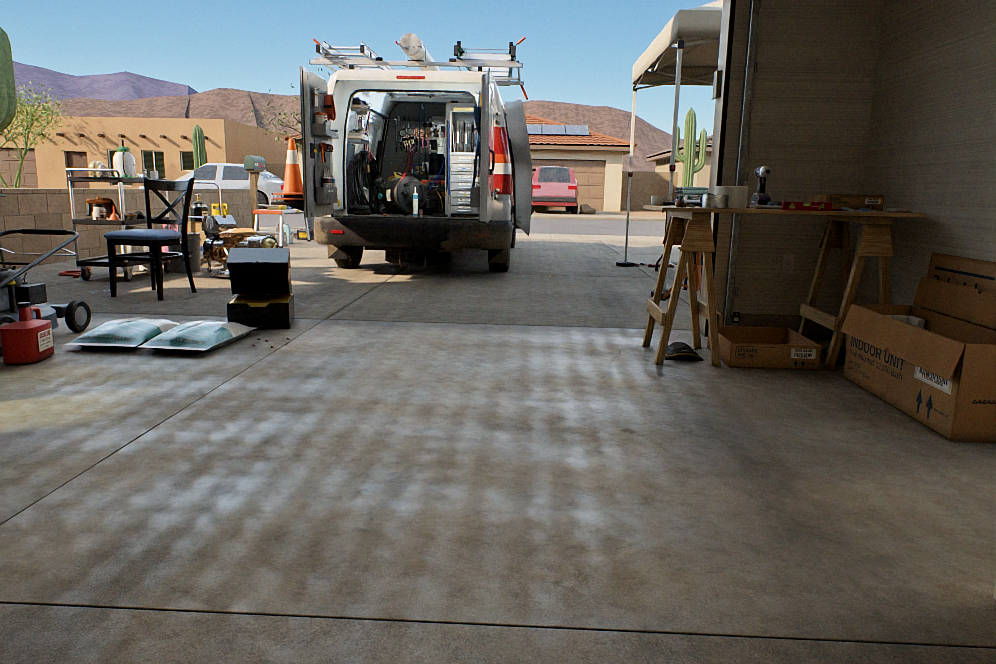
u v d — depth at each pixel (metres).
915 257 3.415
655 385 3.101
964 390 2.433
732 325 3.992
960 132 3.086
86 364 3.244
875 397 2.990
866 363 3.096
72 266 6.887
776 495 1.994
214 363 3.313
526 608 1.430
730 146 3.969
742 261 4.087
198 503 1.865
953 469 2.214
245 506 1.854
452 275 6.835
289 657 1.266
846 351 3.292
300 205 5.774
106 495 1.901
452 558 1.617
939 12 3.273
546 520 1.812
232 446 2.274
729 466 2.198
